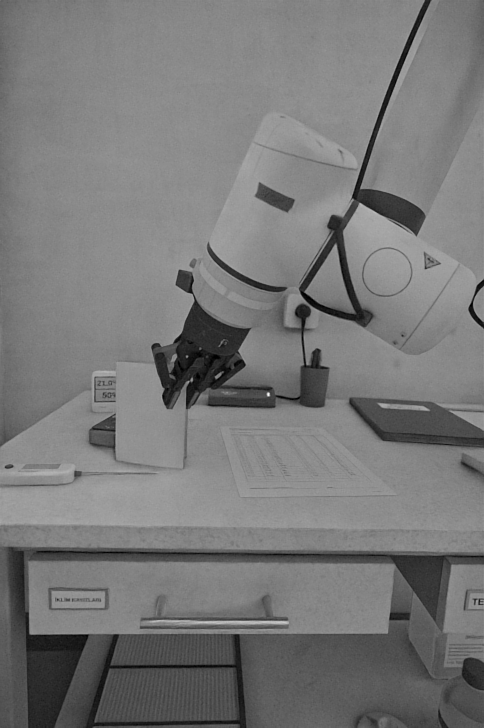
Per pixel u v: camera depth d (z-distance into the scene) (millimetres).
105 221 1012
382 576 510
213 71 978
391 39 991
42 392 1063
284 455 657
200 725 761
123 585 492
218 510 471
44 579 485
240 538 438
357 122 1013
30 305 1030
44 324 1039
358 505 501
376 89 1005
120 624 499
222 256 405
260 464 615
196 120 991
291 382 1098
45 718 960
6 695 504
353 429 823
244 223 381
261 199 365
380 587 512
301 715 826
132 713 775
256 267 397
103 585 490
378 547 449
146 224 1019
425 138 475
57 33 947
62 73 960
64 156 986
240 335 469
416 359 1110
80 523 430
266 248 385
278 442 719
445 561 526
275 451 673
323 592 509
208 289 429
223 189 1018
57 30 946
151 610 499
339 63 992
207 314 451
